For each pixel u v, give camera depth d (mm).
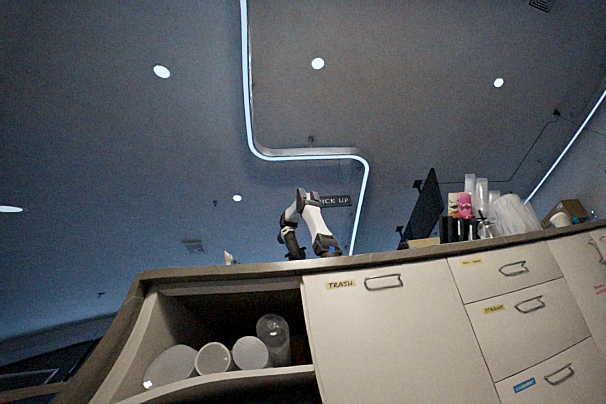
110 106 1875
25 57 1632
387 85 2622
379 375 691
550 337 895
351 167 3305
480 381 747
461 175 4027
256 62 2005
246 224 3577
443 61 2585
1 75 1684
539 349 857
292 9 1787
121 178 2349
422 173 3754
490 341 837
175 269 648
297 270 792
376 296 833
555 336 901
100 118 1920
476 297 923
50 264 2973
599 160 3633
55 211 2451
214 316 893
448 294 904
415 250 948
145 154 2250
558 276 1073
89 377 496
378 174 3525
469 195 1652
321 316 746
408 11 2105
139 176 2397
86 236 2775
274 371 624
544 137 3907
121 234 2893
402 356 742
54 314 3764
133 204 2623
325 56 2202
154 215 2845
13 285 3099
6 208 2337
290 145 2785
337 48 2182
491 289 958
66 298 3546
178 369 586
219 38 1792
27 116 1847
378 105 2768
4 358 3862
